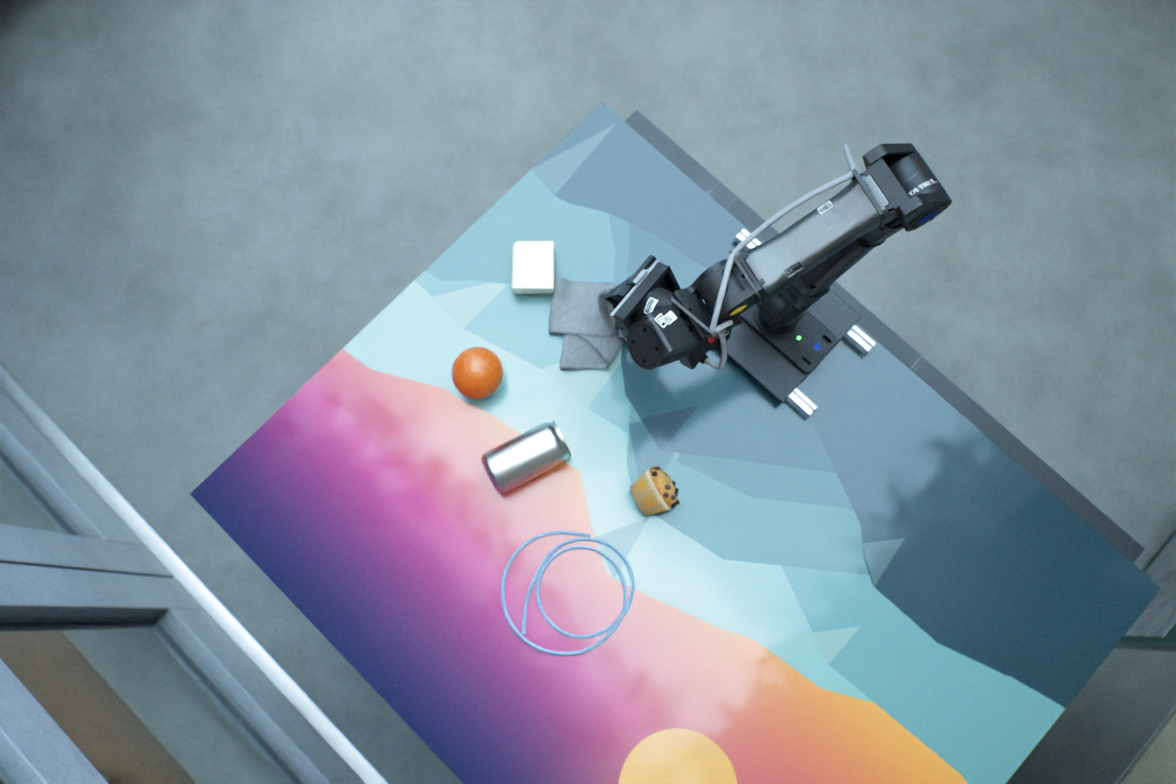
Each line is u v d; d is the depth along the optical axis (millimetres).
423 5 2594
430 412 1472
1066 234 2445
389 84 2539
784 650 1392
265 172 2481
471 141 2502
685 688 1379
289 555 1422
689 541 1427
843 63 2556
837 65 2555
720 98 2532
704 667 1386
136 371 2358
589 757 1358
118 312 2393
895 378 1486
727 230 1542
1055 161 2491
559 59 2557
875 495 1444
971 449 1460
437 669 1385
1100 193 2471
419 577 1415
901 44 2569
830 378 1485
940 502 1441
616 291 1302
